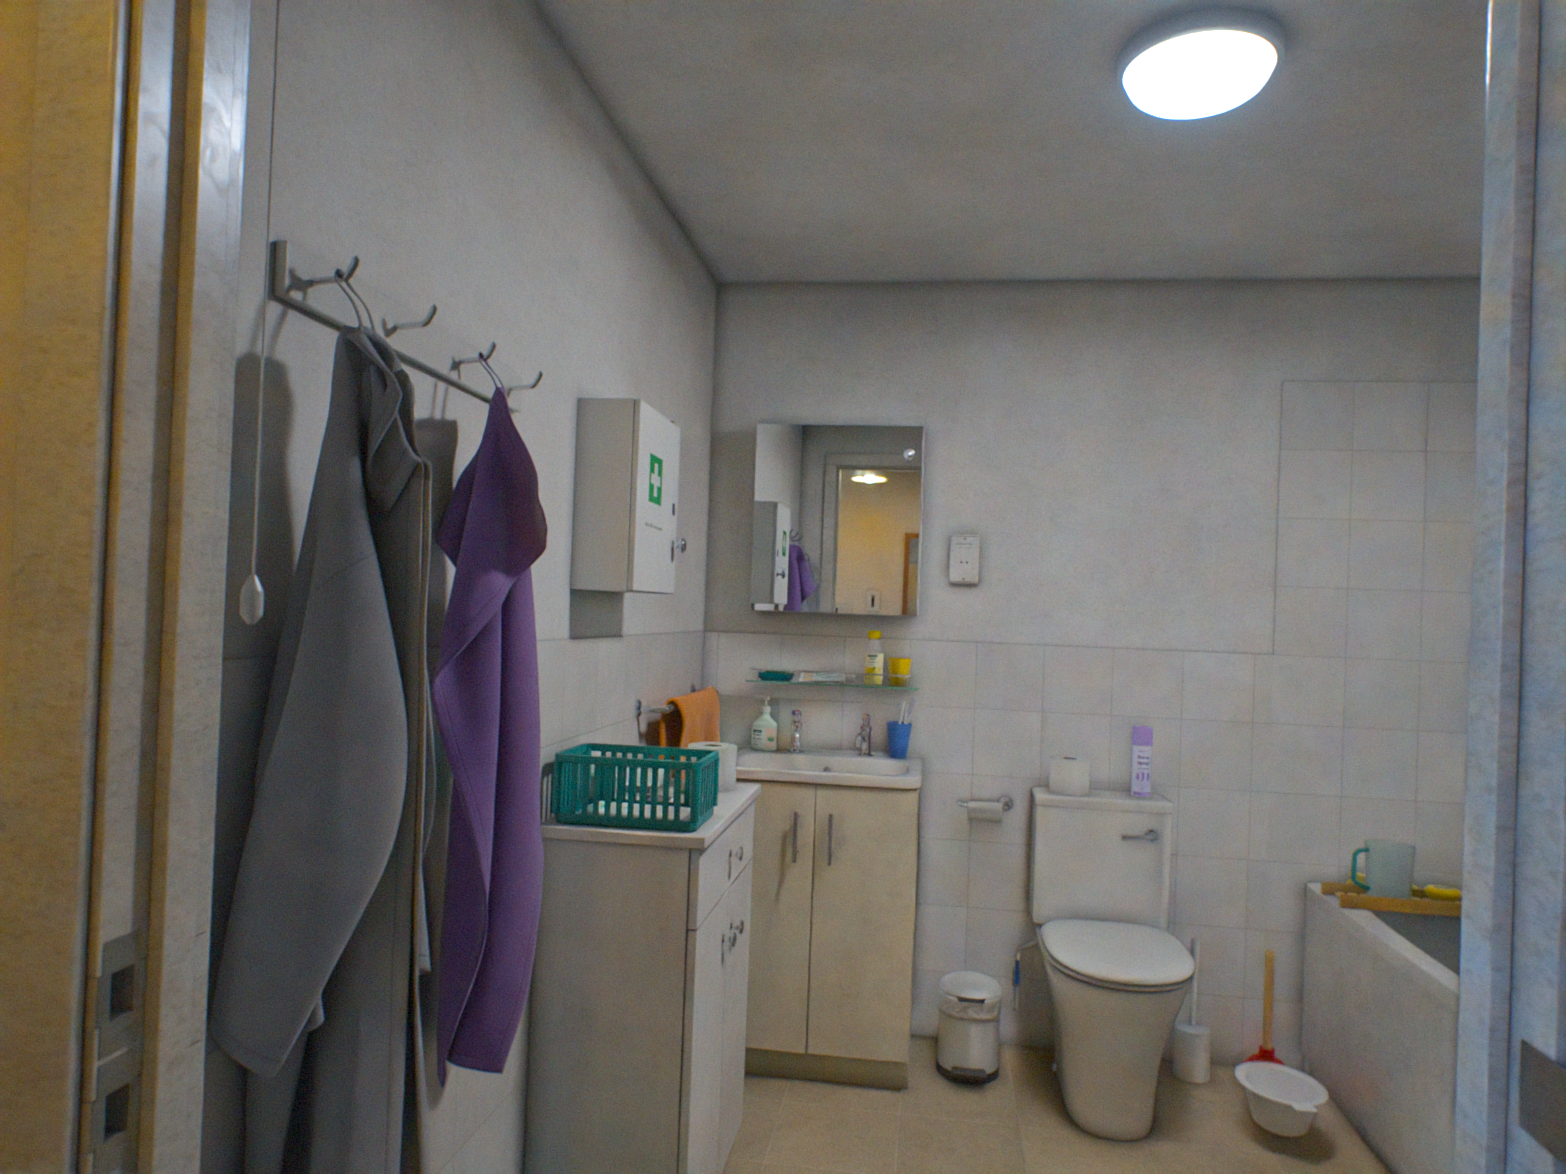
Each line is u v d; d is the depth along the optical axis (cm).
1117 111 205.4
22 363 66.0
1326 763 295.6
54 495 65.5
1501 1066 58.3
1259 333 300.6
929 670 312.0
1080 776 290.7
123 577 67.1
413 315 136.7
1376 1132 244.4
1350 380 296.8
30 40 68.0
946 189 246.0
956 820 310.1
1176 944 264.0
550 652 192.8
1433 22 171.6
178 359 70.7
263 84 107.4
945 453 312.8
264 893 101.5
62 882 64.9
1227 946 298.6
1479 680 60.6
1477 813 60.3
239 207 77.6
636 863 186.8
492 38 160.2
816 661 316.9
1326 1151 250.7
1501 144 60.4
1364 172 228.4
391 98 132.0
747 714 319.6
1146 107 189.9
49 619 65.4
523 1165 188.8
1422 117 203.2
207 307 72.1
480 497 144.0
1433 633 292.2
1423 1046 223.2
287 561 114.3
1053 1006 280.5
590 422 202.8
